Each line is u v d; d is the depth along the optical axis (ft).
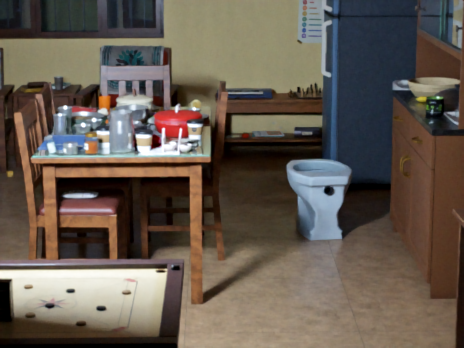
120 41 30.399
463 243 15.095
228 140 29.958
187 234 22.955
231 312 18.512
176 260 13.962
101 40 30.383
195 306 18.795
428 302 18.963
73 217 18.930
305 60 30.605
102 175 18.452
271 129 30.987
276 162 29.456
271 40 30.473
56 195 18.548
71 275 13.635
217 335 17.515
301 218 23.036
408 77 25.954
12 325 12.000
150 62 29.740
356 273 20.478
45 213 18.510
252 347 17.032
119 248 20.339
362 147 26.278
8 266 13.820
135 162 18.207
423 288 19.662
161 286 13.231
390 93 26.024
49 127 21.197
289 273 20.486
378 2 25.580
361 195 26.048
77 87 29.567
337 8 25.590
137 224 23.690
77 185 20.813
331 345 17.104
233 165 29.122
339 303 18.924
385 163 26.369
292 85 30.742
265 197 25.886
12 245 22.227
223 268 20.779
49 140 19.348
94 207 18.917
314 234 22.510
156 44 30.435
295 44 30.509
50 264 13.831
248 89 30.228
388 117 26.141
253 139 30.014
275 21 30.368
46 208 18.493
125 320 12.139
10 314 12.085
